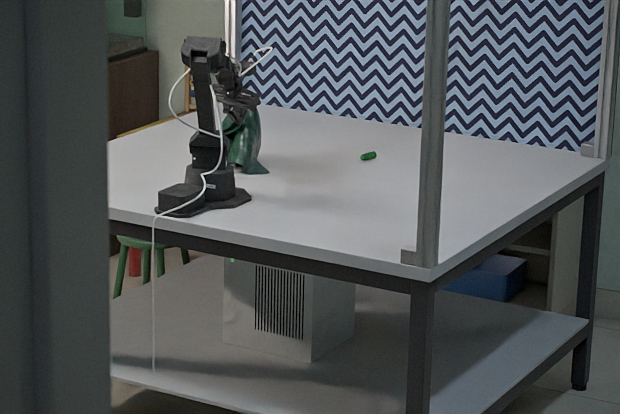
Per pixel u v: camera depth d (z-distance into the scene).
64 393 0.998
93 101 0.977
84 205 0.986
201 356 4.558
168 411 4.772
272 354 4.584
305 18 5.205
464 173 4.598
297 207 4.244
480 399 4.313
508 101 4.928
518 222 4.234
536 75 4.863
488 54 4.923
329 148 4.832
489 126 4.979
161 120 5.976
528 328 4.825
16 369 0.971
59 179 0.959
